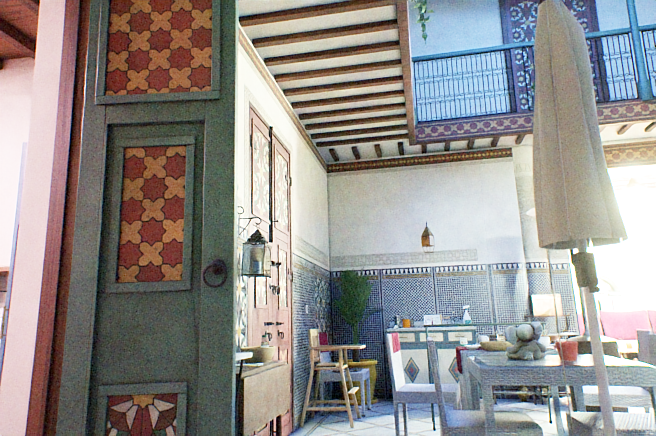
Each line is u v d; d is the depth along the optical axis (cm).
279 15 390.8
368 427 482.5
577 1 753.9
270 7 387.5
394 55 461.8
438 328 622.5
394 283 688.0
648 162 692.3
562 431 418.1
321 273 648.4
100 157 193.7
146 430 173.6
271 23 407.7
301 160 581.0
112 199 190.8
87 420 174.9
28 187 208.1
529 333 281.1
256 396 276.8
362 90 528.6
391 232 703.5
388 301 684.6
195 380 176.3
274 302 440.4
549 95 211.7
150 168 193.8
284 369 333.2
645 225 884.8
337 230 719.1
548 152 204.9
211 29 202.8
